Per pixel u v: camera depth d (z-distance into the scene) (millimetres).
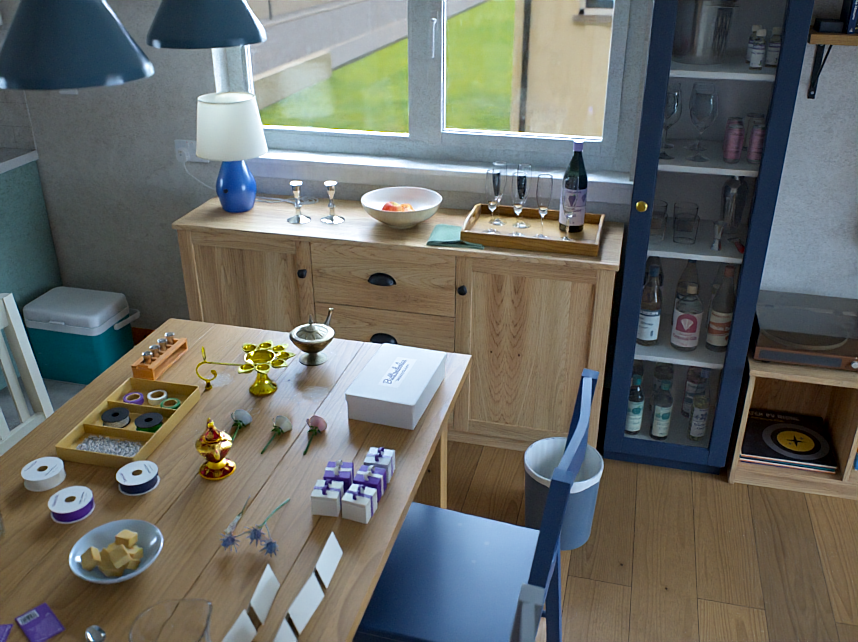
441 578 1820
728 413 2719
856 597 2360
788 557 2513
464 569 1846
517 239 2679
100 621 1328
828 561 2495
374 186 3150
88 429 1809
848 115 2611
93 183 3480
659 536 2605
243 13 1481
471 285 2751
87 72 1097
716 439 2773
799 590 2388
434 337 2876
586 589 2399
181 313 3661
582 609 2329
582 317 2705
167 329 2286
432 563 1863
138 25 3111
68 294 3495
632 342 2697
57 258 3710
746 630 2254
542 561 1482
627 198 2904
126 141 3348
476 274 2737
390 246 2752
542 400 2883
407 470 1697
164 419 1867
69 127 3390
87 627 1317
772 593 2378
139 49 1184
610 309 2658
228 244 2930
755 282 2504
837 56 2546
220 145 2864
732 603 2345
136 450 1757
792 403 3051
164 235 3502
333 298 2914
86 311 3341
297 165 3165
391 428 1838
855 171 2679
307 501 1607
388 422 1842
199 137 2901
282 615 1341
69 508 1545
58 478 1655
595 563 2497
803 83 2606
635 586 2409
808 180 2730
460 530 1964
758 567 2475
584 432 1526
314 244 2839
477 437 3054
